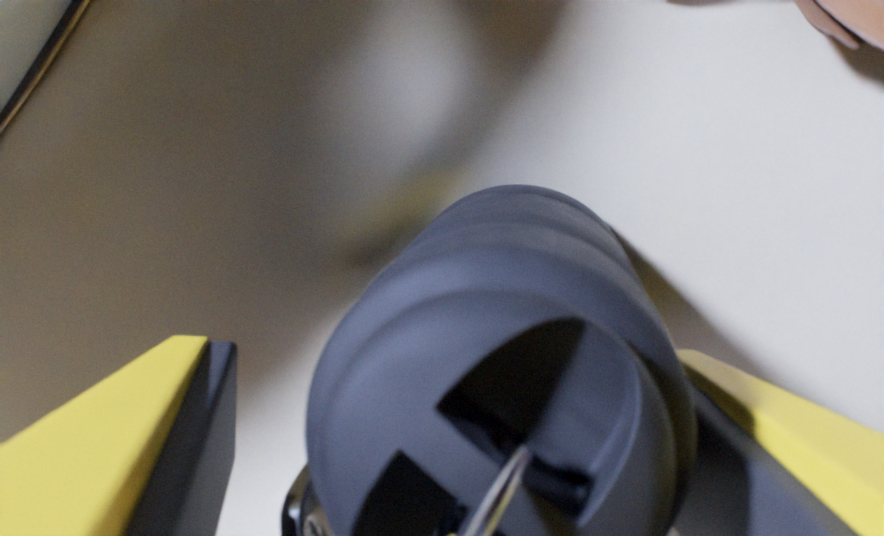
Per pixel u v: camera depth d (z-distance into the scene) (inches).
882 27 3.19
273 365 3.85
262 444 3.90
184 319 3.86
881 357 3.65
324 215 3.75
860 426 2.21
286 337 3.83
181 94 3.73
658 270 3.67
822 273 3.62
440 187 3.70
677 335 3.70
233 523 3.96
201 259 3.82
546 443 2.02
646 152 3.62
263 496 3.93
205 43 3.70
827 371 3.67
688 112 3.58
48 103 3.78
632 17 3.55
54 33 3.68
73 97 3.77
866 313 3.63
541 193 3.30
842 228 3.59
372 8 3.63
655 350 2.05
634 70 3.58
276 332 3.83
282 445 3.90
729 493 2.21
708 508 2.33
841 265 3.61
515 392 2.00
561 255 2.08
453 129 3.67
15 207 3.85
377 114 3.68
